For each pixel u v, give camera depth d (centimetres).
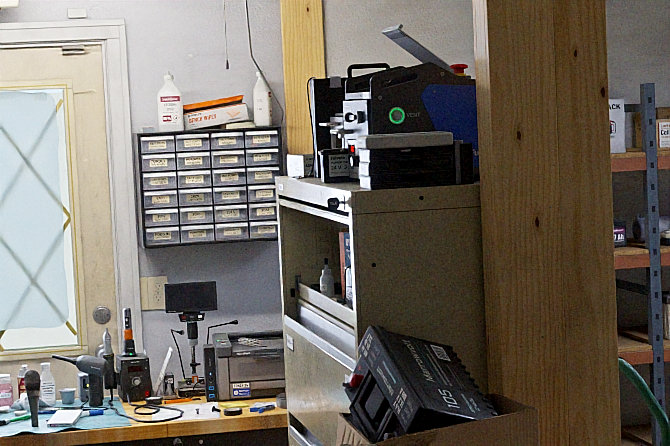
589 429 345.6
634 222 609.3
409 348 331.6
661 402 588.2
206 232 601.1
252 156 602.9
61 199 593.5
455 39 616.5
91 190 595.4
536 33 337.6
